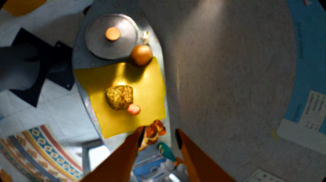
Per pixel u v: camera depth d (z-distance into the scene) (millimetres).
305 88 93
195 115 450
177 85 497
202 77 360
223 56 267
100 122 383
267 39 145
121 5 286
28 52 175
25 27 313
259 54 178
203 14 256
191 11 284
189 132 523
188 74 415
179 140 90
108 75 357
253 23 154
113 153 58
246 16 159
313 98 74
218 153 377
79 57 282
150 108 496
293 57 105
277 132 167
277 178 125
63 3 499
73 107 964
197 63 358
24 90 227
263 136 206
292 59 109
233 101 282
